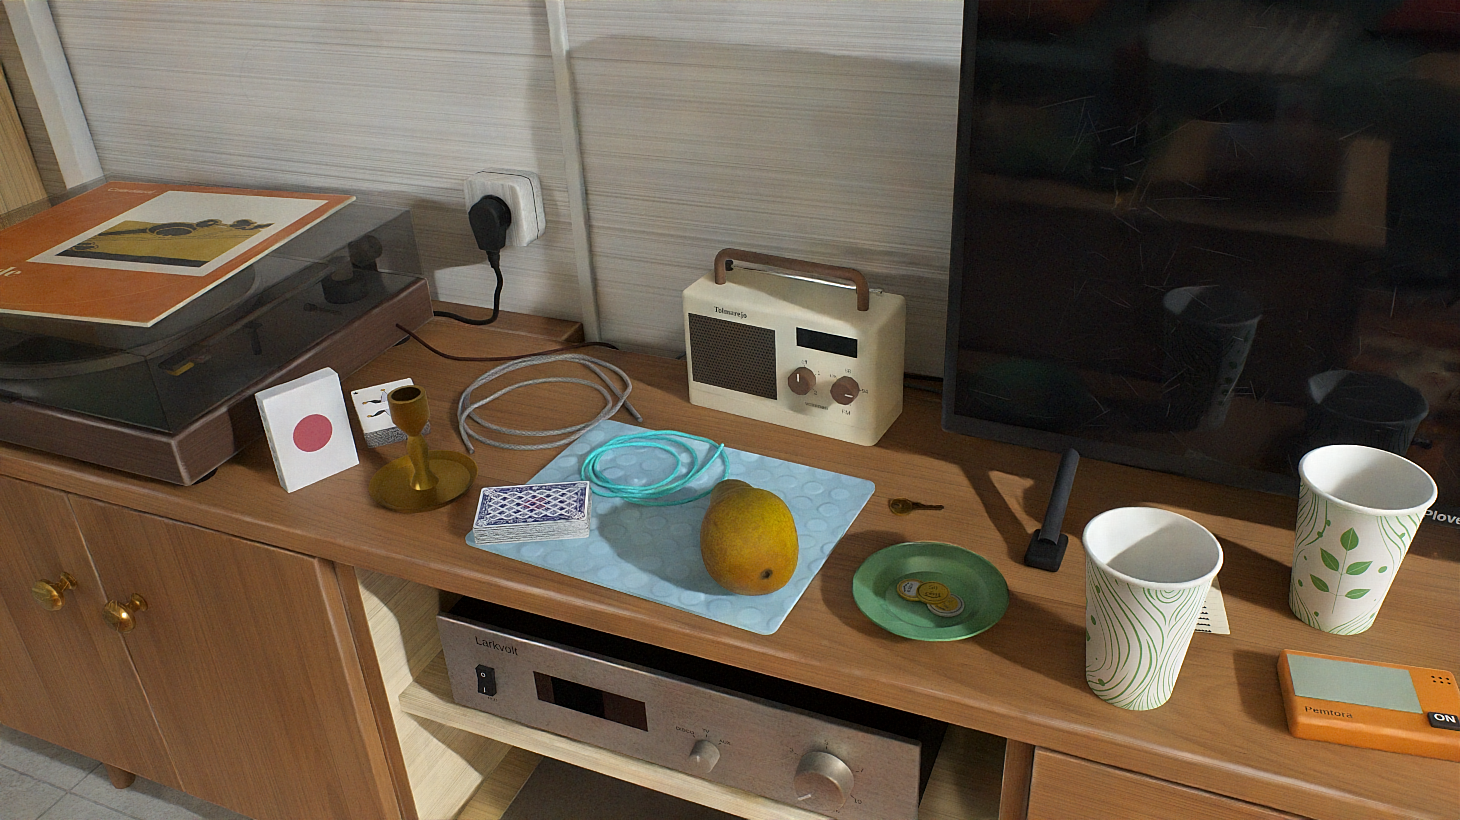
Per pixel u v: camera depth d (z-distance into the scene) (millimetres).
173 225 1159
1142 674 705
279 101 1282
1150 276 801
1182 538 718
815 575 856
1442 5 656
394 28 1175
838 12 987
